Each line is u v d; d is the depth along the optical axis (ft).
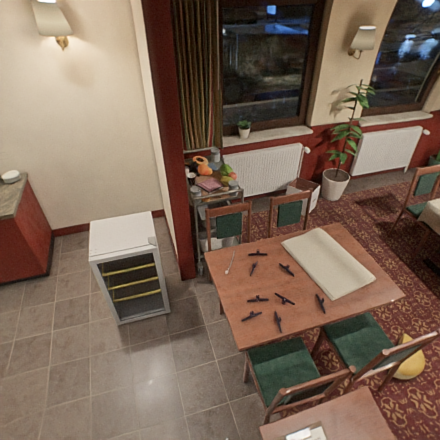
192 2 7.621
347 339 6.709
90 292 9.673
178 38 8.337
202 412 7.037
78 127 9.370
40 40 7.705
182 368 7.833
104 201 11.319
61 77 8.342
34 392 7.358
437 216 8.807
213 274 6.985
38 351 8.161
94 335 8.548
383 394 7.226
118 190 11.195
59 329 8.682
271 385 6.004
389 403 7.075
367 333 6.802
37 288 9.795
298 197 8.675
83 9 7.560
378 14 9.827
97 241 7.366
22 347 8.245
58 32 7.052
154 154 10.700
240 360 7.973
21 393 7.353
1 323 8.812
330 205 12.935
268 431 3.846
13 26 7.472
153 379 7.627
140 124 9.892
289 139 11.974
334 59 10.357
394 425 6.755
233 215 8.374
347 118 12.137
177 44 8.165
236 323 6.041
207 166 9.420
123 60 8.552
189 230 8.586
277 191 13.511
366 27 9.665
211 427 6.790
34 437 6.698
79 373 7.725
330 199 13.134
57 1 7.379
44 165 9.794
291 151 11.897
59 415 6.970
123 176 10.894
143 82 8.862
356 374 5.954
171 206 7.858
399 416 6.883
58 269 10.410
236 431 6.719
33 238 9.417
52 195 10.550
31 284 9.918
